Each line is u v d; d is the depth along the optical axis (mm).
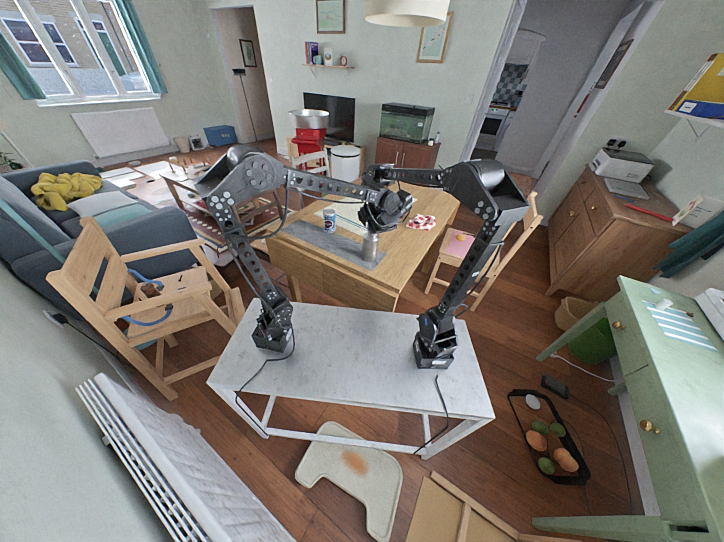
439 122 2930
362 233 1223
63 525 324
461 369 709
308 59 3195
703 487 518
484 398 649
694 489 528
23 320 806
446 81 2666
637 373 812
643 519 614
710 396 673
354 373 685
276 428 1181
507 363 1505
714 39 1689
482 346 1591
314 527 933
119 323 1593
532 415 1280
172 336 1440
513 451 1153
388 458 1104
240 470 1052
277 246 1214
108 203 1802
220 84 4537
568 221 2139
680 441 593
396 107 2779
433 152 2895
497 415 1272
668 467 611
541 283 2107
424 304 1853
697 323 882
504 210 371
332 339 766
